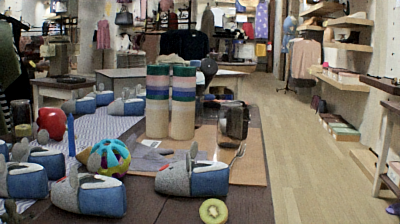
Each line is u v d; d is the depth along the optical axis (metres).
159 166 0.736
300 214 2.140
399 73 2.784
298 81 6.276
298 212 2.169
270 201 0.603
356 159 3.089
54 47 2.646
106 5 9.478
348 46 3.530
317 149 3.537
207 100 1.297
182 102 0.925
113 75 1.806
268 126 4.463
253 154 0.850
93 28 9.667
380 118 3.236
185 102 0.926
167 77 0.938
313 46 5.931
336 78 3.947
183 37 4.690
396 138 2.791
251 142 0.950
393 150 2.836
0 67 1.089
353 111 4.204
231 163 0.751
